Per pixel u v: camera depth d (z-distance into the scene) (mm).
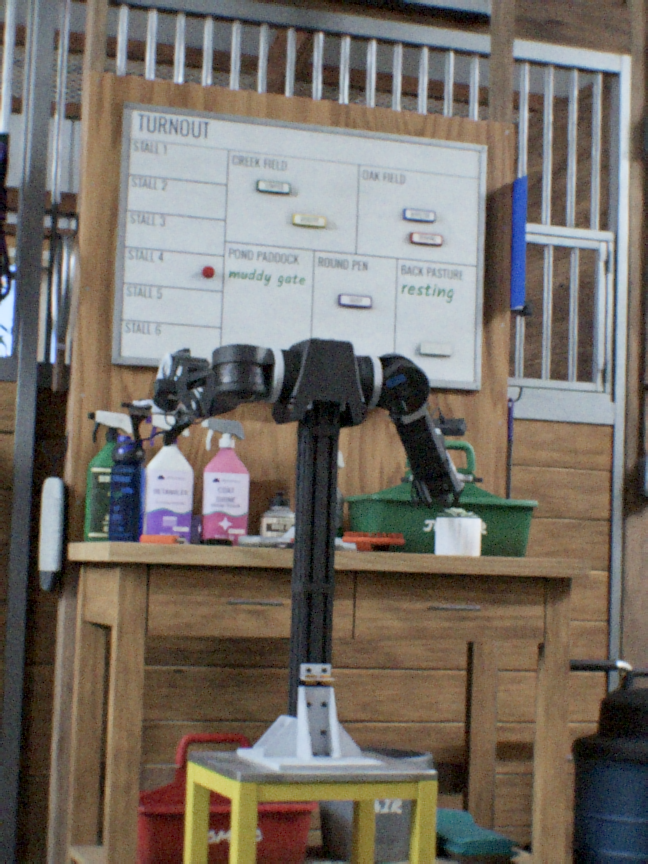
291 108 4019
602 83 4878
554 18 4658
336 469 3119
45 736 4087
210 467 3816
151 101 3909
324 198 4018
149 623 3403
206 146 3933
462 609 3584
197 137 3927
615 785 3911
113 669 3384
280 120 3992
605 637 4588
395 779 2966
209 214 3924
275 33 8194
